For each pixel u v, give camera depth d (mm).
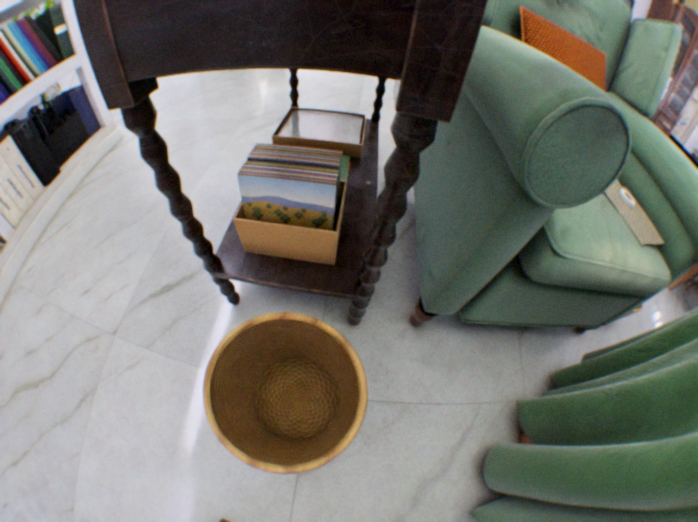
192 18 145
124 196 899
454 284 445
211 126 1229
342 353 415
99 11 116
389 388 579
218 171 1002
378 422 529
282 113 1323
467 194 388
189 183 954
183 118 1296
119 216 833
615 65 448
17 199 593
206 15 144
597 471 168
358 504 410
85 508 259
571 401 346
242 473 433
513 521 245
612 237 315
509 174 273
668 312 705
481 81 284
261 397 541
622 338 643
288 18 150
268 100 1430
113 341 565
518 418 474
